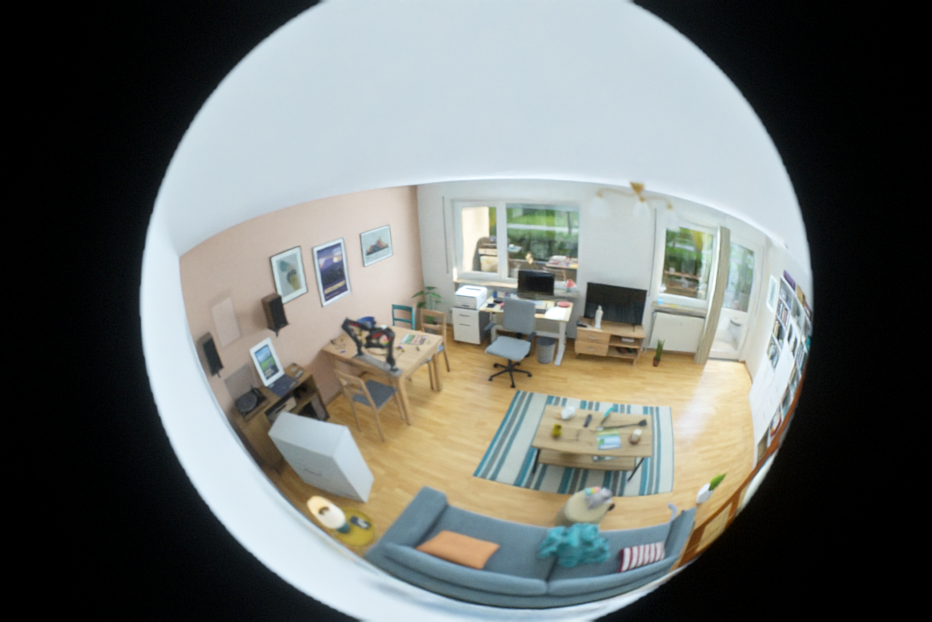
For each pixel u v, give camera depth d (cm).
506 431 291.4
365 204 355.4
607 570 78.9
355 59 8.2
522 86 16.1
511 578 78.9
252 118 8.8
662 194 291.7
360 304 376.4
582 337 390.5
